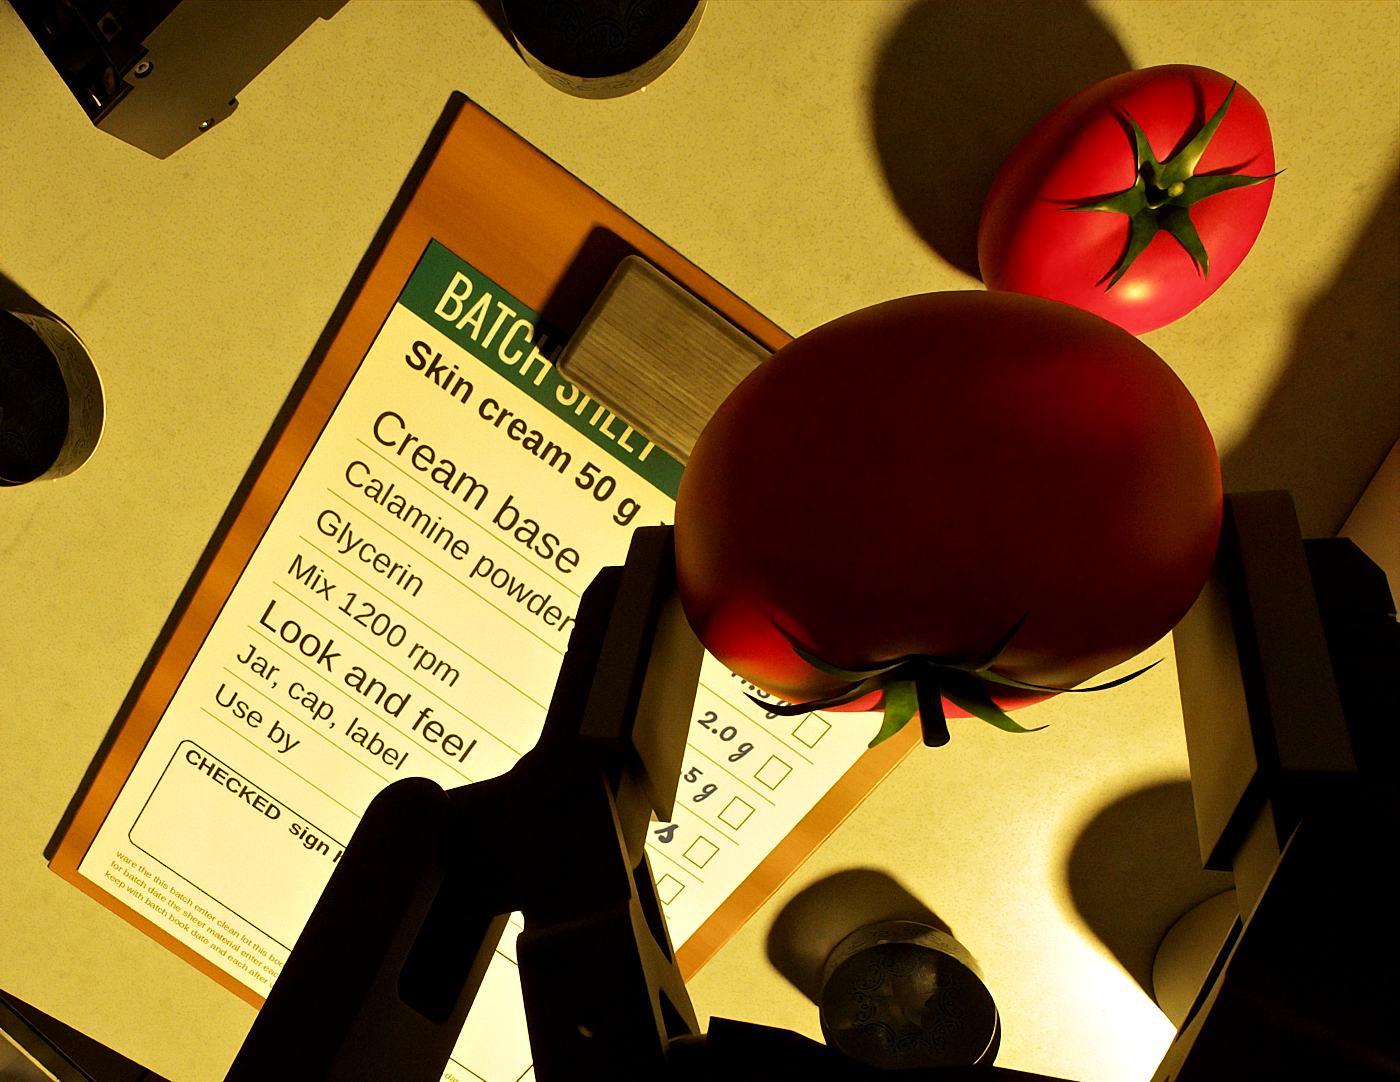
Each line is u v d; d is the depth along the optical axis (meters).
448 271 0.266
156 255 0.284
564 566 0.288
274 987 0.104
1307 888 0.074
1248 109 0.197
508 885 0.114
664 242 0.259
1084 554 0.082
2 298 0.296
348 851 0.112
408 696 0.312
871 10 0.234
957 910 0.310
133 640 0.329
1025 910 0.306
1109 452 0.081
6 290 0.295
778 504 0.091
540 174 0.255
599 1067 0.081
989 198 0.221
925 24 0.234
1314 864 0.075
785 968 0.328
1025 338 0.084
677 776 0.127
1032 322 0.085
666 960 0.104
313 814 0.333
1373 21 0.221
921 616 0.089
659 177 0.254
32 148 0.280
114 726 0.342
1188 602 0.091
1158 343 0.247
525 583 0.292
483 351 0.272
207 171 0.273
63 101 0.274
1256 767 0.082
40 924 0.379
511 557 0.290
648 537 0.126
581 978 0.086
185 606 0.321
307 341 0.285
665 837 0.313
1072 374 0.082
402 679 0.310
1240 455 0.253
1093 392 0.082
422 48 0.254
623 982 0.085
